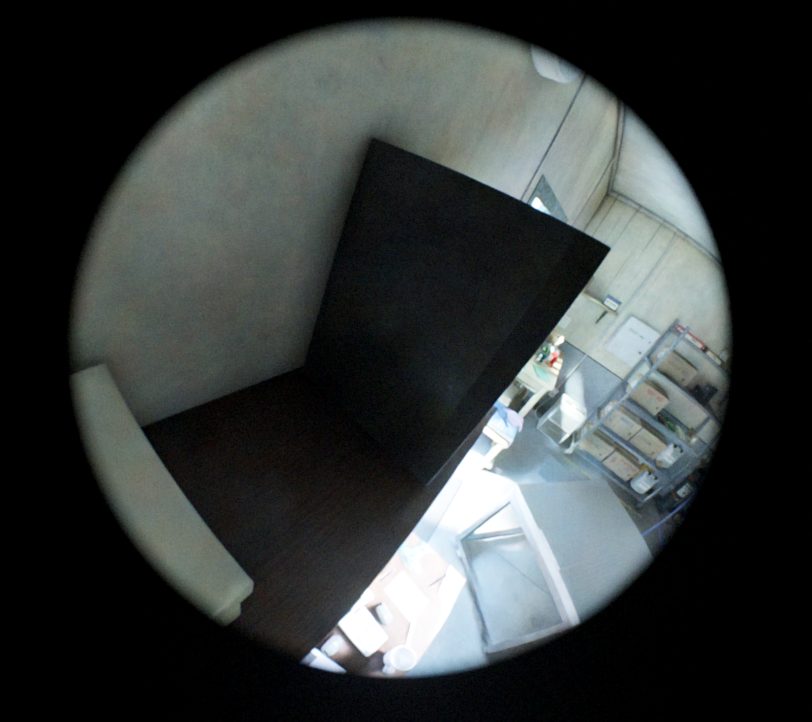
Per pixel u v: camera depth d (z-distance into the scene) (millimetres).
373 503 320
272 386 400
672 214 2219
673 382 2574
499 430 2434
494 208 237
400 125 310
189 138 171
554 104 571
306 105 220
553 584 1187
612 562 1309
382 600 923
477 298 266
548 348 2970
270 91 191
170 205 190
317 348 411
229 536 237
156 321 234
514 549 2059
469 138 424
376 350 351
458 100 350
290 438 346
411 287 301
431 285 288
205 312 270
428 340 307
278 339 378
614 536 1471
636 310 2942
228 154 200
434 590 1010
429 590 1004
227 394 359
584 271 213
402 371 338
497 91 396
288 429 355
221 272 259
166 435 283
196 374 304
